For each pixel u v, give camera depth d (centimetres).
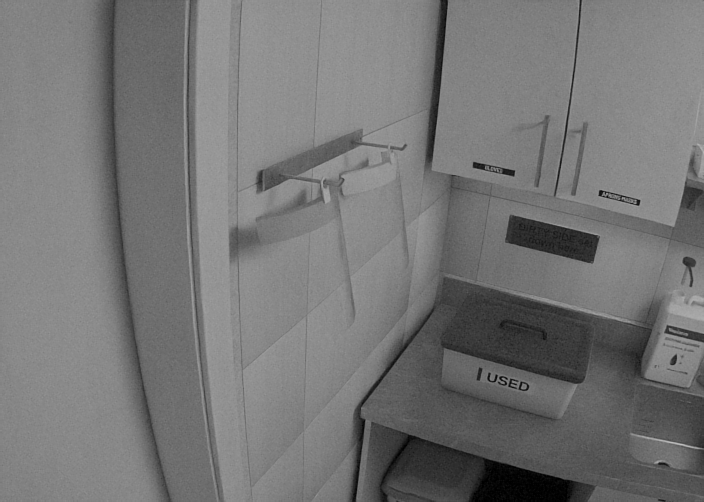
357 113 104.9
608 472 118.0
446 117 140.7
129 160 69.3
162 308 75.8
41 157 60.5
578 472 119.8
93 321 74.6
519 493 165.6
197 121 63.3
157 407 85.7
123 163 70.1
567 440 130.4
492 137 137.1
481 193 176.6
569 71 122.9
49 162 61.9
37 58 55.7
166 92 62.9
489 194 175.4
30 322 63.4
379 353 152.2
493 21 127.0
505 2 124.0
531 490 166.5
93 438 77.5
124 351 81.9
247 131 75.1
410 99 128.6
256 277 86.0
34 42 54.6
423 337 174.2
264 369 94.8
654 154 119.4
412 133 135.1
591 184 129.3
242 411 91.1
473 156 141.0
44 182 61.8
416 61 126.7
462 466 178.5
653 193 122.5
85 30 61.2
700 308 144.1
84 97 64.5
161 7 59.3
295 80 82.8
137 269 75.6
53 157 62.3
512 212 173.8
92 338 74.9
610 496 122.1
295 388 108.1
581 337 147.3
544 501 161.3
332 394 127.2
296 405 110.3
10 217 57.8
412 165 140.4
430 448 186.9
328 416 128.3
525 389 138.8
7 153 55.4
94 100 66.2
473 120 137.9
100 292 75.0
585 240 165.3
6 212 57.1
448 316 186.6
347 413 140.3
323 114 93.1
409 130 132.7
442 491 168.2
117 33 63.6
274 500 111.2
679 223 149.4
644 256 157.9
